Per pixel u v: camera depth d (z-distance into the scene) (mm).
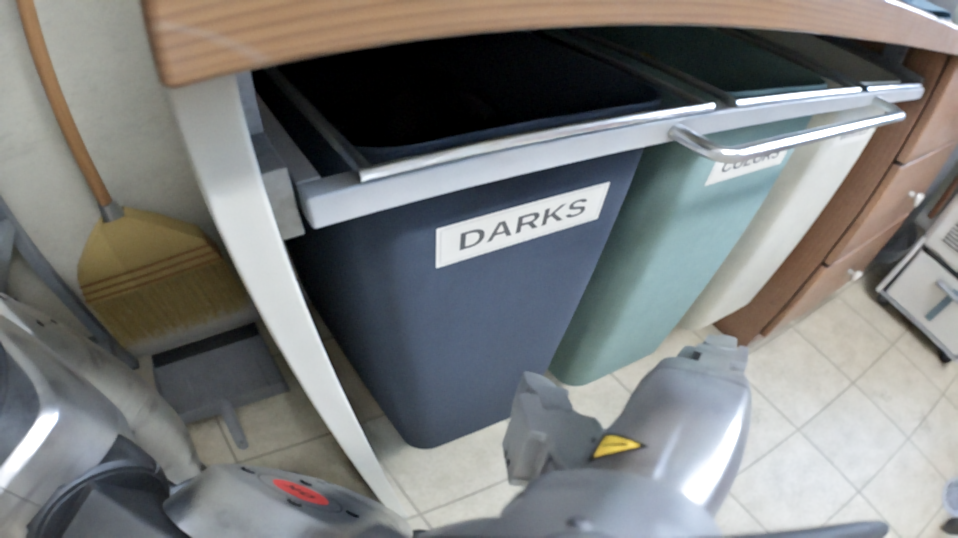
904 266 1090
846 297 1181
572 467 131
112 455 162
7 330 159
